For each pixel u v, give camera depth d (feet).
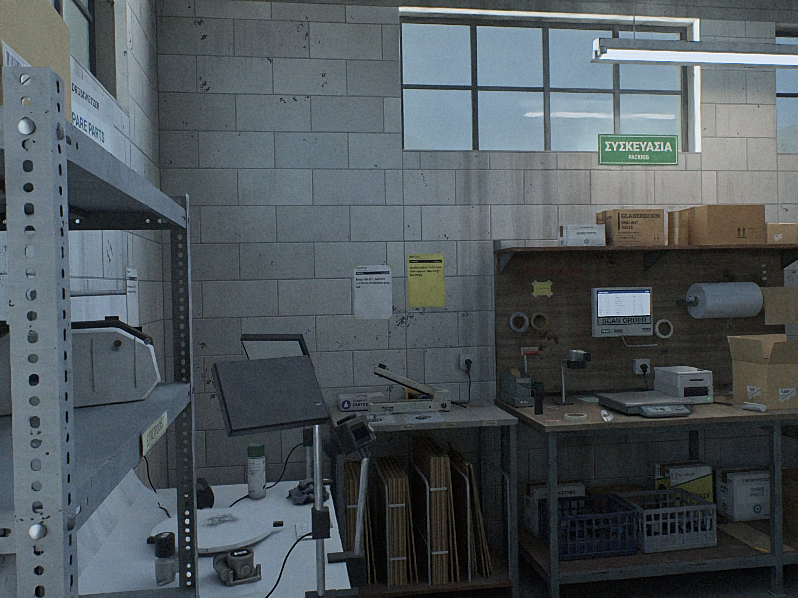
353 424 6.597
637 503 12.472
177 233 4.884
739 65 12.497
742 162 13.808
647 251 13.150
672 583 11.781
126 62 9.855
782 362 11.440
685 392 11.953
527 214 13.157
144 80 10.996
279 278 12.478
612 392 13.454
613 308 12.552
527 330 13.017
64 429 2.100
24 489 2.048
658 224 12.504
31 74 2.038
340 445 6.627
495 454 13.120
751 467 13.457
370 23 12.679
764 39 13.850
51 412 2.057
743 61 12.259
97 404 3.894
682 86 14.056
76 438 3.047
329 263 12.608
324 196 12.579
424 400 11.849
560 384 13.127
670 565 11.010
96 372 3.886
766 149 13.883
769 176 13.899
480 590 11.662
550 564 10.668
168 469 12.239
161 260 12.117
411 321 12.847
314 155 12.546
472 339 13.023
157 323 11.618
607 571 10.831
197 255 12.260
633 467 13.538
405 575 11.174
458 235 12.960
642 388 13.439
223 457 12.370
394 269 12.790
